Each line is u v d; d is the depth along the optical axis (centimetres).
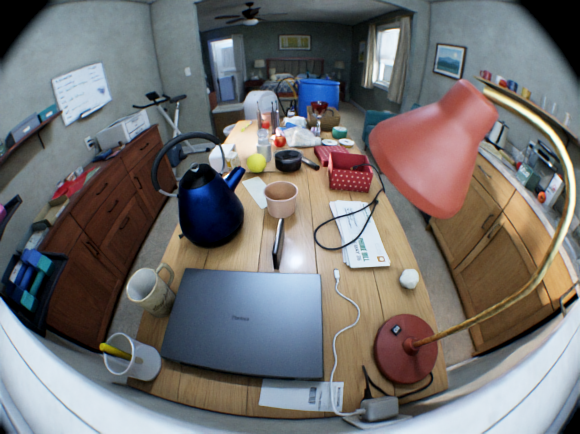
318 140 89.6
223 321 37.1
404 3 90.4
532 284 9.4
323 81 187.9
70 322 66.2
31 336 8.2
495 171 69.8
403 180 15.2
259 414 27.5
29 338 7.7
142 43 118.7
